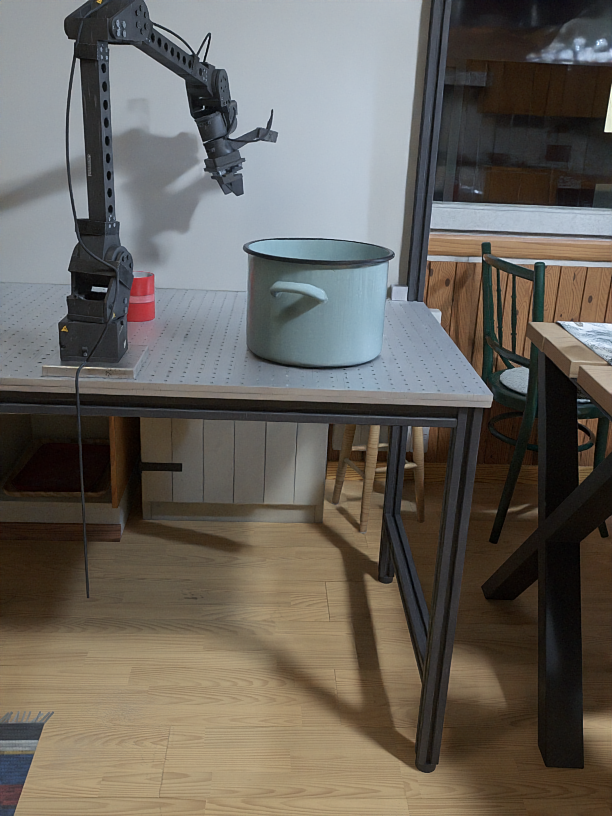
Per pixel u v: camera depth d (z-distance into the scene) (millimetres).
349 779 1584
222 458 2463
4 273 2003
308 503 2526
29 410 1334
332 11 1821
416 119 1902
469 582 2291
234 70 1858
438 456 2899
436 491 2853
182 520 2562
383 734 1705
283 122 1898
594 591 2275
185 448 2447
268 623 2062
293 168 1933
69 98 1253
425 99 1850
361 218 1976
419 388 1345
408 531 2563
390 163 1934
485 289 2596
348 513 2662
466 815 1513
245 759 1621
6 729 1663
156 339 1564
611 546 2529
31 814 1472
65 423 2777
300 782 1571
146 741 1656
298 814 1498
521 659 1968
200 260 2002
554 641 1725
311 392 1323
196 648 1952
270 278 1392
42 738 1651
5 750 1609
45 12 1809
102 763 1594
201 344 1544
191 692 1802
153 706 1754
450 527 1424
